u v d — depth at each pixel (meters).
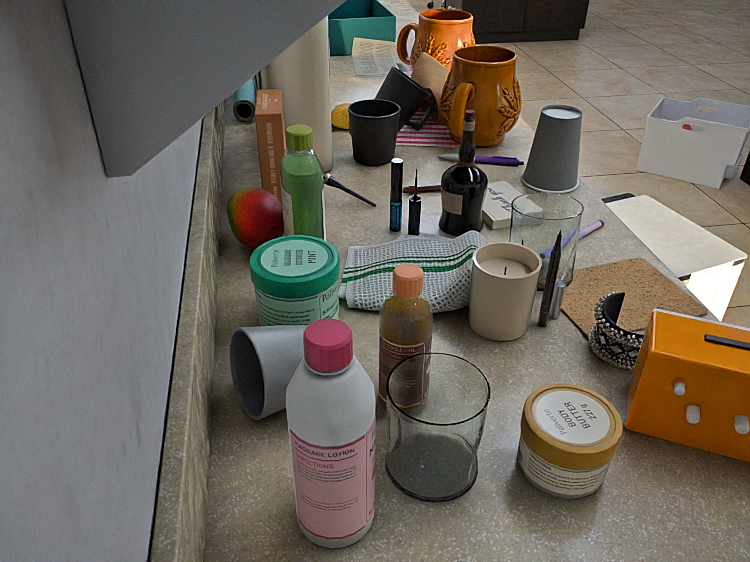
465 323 0.732
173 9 0.329
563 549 0.503
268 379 0.564
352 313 0.746
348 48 1.591
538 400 0.551
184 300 0.596
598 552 0.501
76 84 0.331
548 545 0.505
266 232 0.826
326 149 1.030
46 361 0.255
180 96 0.354
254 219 0.821
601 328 0.674
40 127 0.273
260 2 0.334
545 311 0.715
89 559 0.284
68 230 0.297
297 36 0.346
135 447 0.384
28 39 0.268
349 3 1.760
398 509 0.531
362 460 0.455
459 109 1.041
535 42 5.110
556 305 0.729
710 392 0.548
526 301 0.680
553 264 0.681
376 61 1.558
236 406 0.625
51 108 0.289
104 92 0.346
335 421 0.423
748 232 2.699
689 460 0.575
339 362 0.414
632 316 0.740
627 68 4.563
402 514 0.527
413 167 1.071
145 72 0.344
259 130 0.860
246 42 0.344
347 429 0.429
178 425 0.471
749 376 0.527
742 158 3.313
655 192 2.994
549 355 0.689
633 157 3.315
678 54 4.859
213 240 0.789
